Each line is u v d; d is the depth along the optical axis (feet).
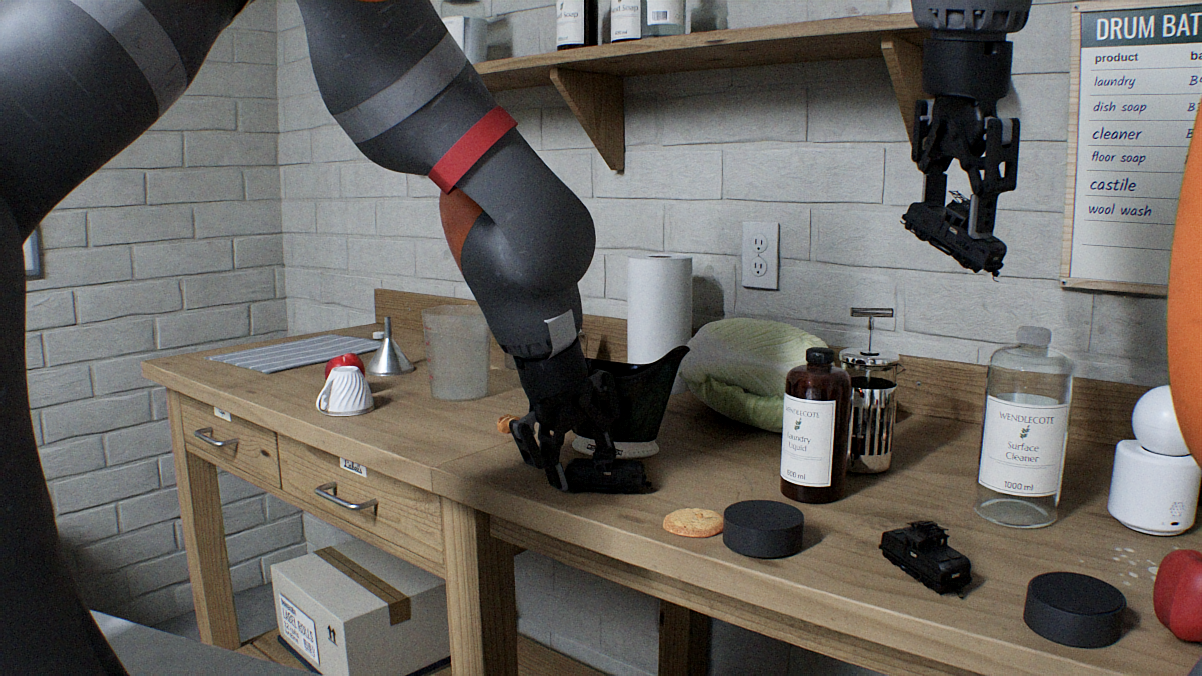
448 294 6.482
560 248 2.587
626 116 5.164
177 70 1.874
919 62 3.712
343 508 4.196
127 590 7.063
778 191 4.571
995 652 2.018
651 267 4.498
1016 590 2.273
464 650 3.696
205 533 5.664
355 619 5.189
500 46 5.770
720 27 4.650
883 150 4.152
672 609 5.097
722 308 4.914
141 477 7.094
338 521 4.268
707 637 5.310
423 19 2.299
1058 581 2.105
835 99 4.278
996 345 3.929
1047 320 3.741
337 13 2.125
